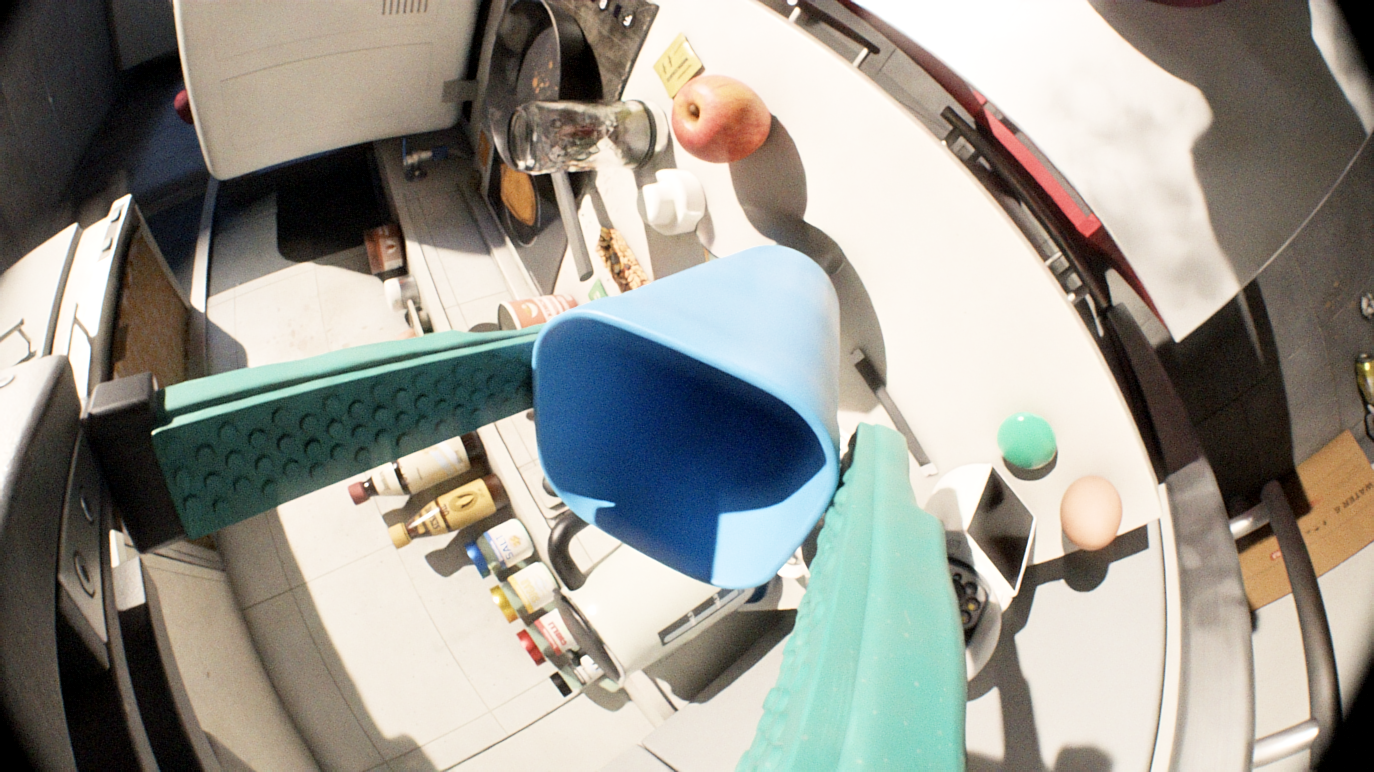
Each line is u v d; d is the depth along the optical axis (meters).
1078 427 0.179
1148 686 0.086
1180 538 0.141
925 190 0.216
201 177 0.597
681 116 0.260
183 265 0.509
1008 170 0.233
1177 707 0.059
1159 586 0.132
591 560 0.545
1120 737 0.076
